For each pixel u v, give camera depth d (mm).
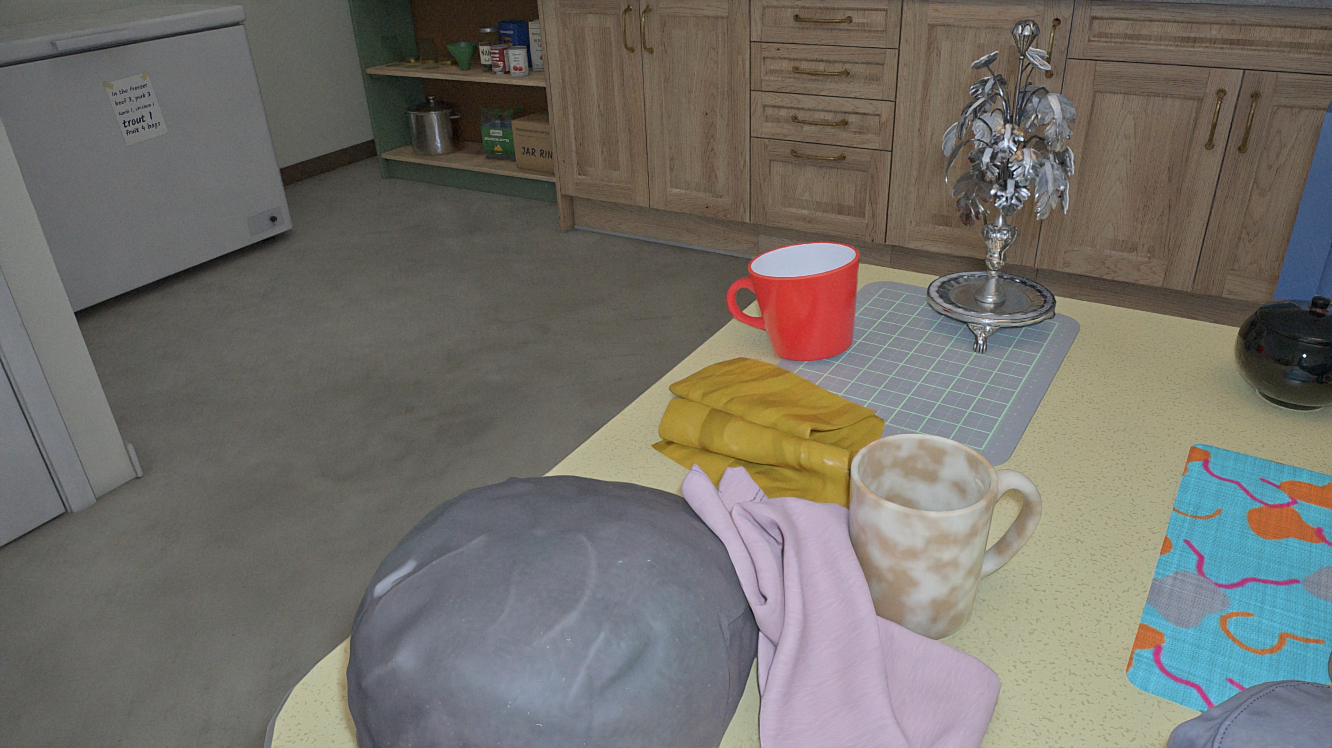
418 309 2829
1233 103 2113
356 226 3580
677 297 2825
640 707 373
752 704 482
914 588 494
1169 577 550
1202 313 2410
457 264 3159
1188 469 648
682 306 2763
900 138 2575
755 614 451
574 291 2902
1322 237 841
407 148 4178
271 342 2662
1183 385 757
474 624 378
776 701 451
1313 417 704
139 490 2005
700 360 834
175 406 2342
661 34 2833
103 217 2843
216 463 2092
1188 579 548
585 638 375
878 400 751
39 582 1737
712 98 2835
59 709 1452
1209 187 2216
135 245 2952
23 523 1858
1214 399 735
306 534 1842
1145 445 681
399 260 3220
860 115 2616
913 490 551
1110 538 588
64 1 3186
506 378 2401
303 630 1597
